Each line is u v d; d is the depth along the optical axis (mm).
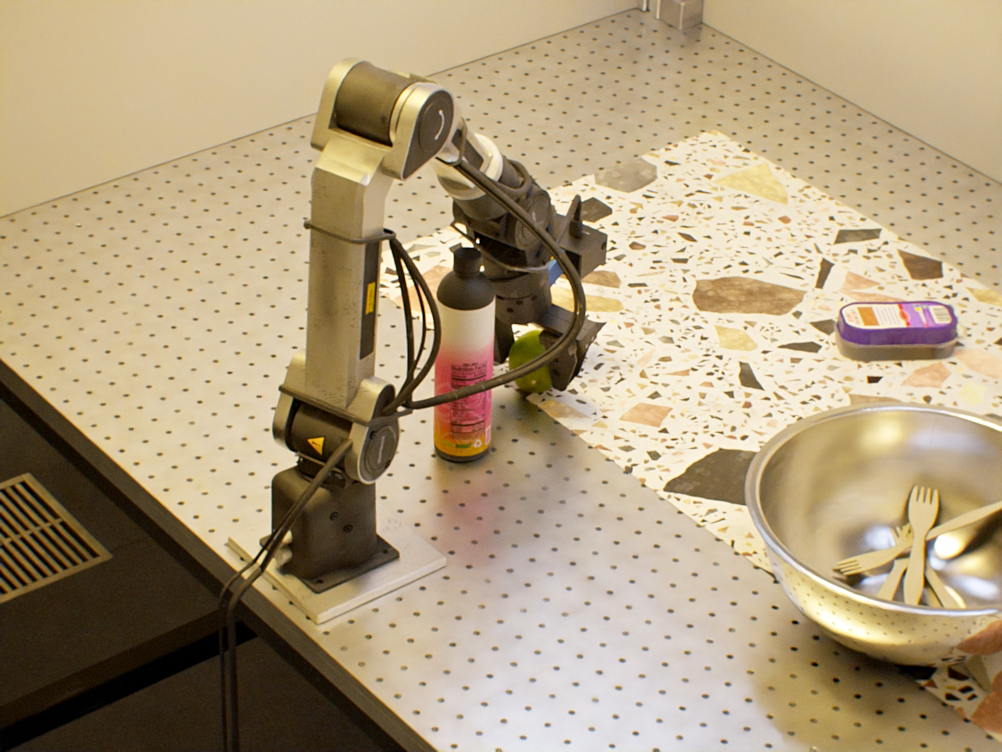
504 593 2194
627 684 2100
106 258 2632
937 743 2052
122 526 3666
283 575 2189
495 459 2359
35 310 2545
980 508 2228
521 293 2322
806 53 3011
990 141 2819
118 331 2519
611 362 2500
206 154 2823
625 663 2122
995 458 2231
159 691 3370
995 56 2771
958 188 2817
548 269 2369
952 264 2680
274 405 2420
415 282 2079
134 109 2742
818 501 2241
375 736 2127
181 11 2721
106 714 3329
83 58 2667
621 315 2572
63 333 2511
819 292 2622
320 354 2105
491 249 2297
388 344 2516
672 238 2703
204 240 2669
